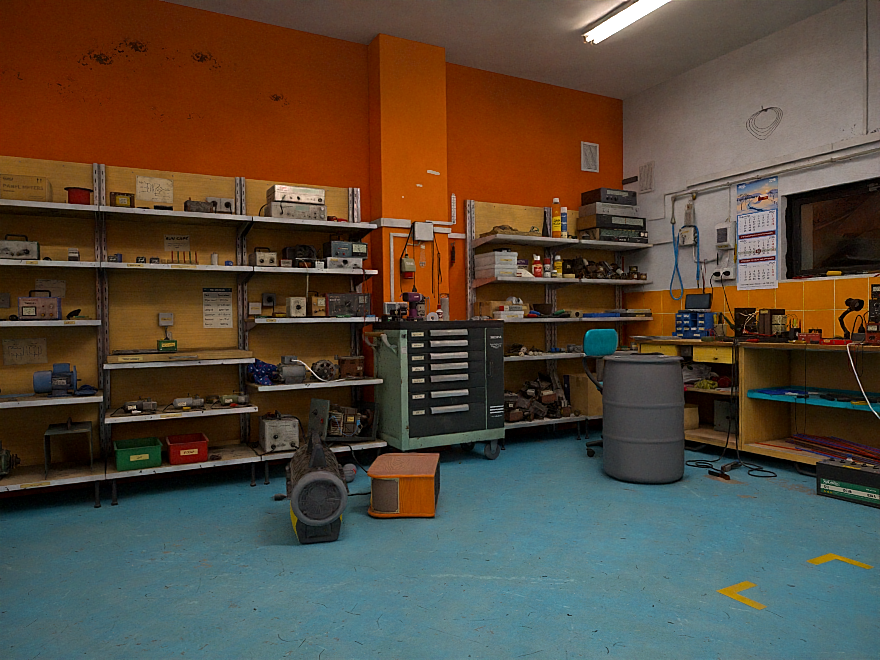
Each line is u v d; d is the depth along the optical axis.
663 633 1.884
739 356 4.052
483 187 4.979
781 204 4.373
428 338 3.951
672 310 5.226
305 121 4.279
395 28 4.243
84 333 3.631
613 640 1.847
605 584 2.237
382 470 3.102
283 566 2.444
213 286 3.971
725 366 4.718
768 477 3.691
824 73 4.084
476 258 4.831
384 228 4.333
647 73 5.085
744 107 4.602
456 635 1.889
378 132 4.350
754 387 4.081
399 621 1.983
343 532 2.829
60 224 3.567
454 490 3.504
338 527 2.717
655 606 2.061
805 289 4.219
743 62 4.601
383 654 1.787
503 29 4.280
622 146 5.696
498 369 4.207
